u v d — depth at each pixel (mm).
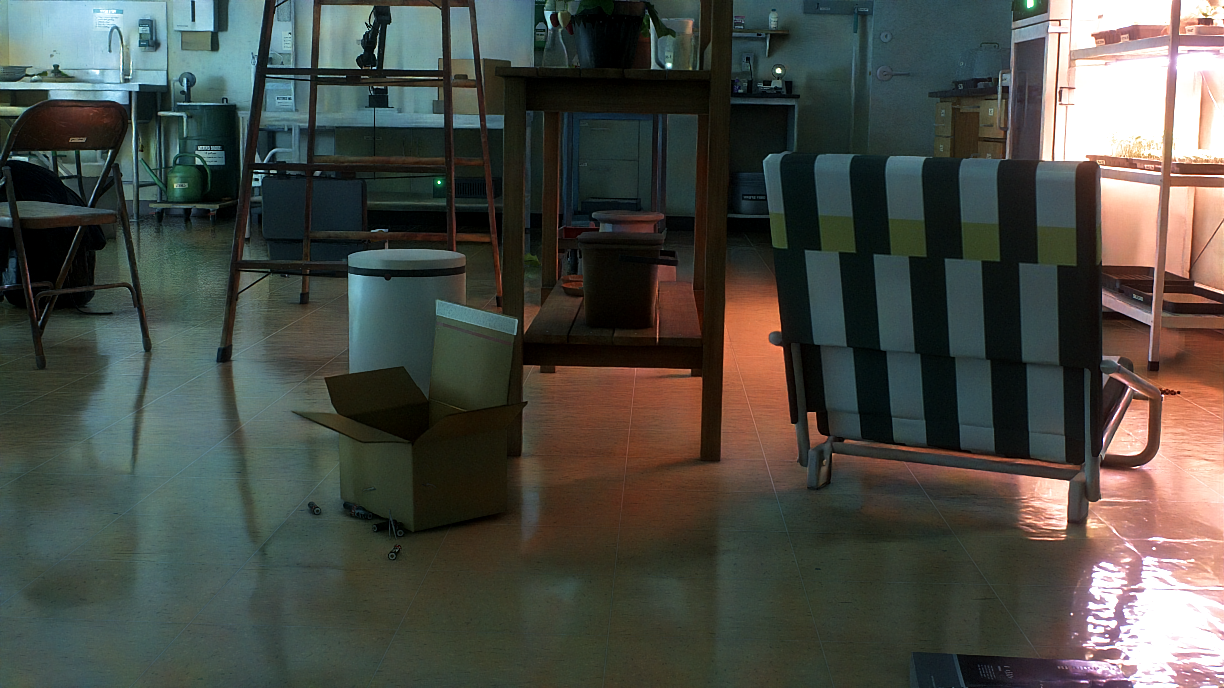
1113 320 6094
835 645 2260
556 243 4547
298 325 5513
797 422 3195
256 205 9156
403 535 2806
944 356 2999
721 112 3354
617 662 2174
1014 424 2999
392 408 3069
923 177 2816
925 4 8615
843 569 2645
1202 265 6015
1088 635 2321
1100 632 2335
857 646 2258
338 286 6760
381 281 3398
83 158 11034
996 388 2981
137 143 10434
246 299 6238
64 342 5014
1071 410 2932
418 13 10070
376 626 2306
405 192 10117
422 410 3114
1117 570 2664
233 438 3602
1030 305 2836
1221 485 3310
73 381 4305
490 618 2353
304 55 10130
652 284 3547
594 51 3425
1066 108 5931
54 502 2985
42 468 3263
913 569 2652
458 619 2346
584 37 3427
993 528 2929
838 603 2458
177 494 3068
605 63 3429
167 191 10400
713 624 2345
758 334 5505
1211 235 5922
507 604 2423
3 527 2799
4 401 3994
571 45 10829
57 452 3417
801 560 2695
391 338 3409
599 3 3371
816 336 3067
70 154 11033
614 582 2548
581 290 4152
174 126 10984
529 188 10141
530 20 10053
